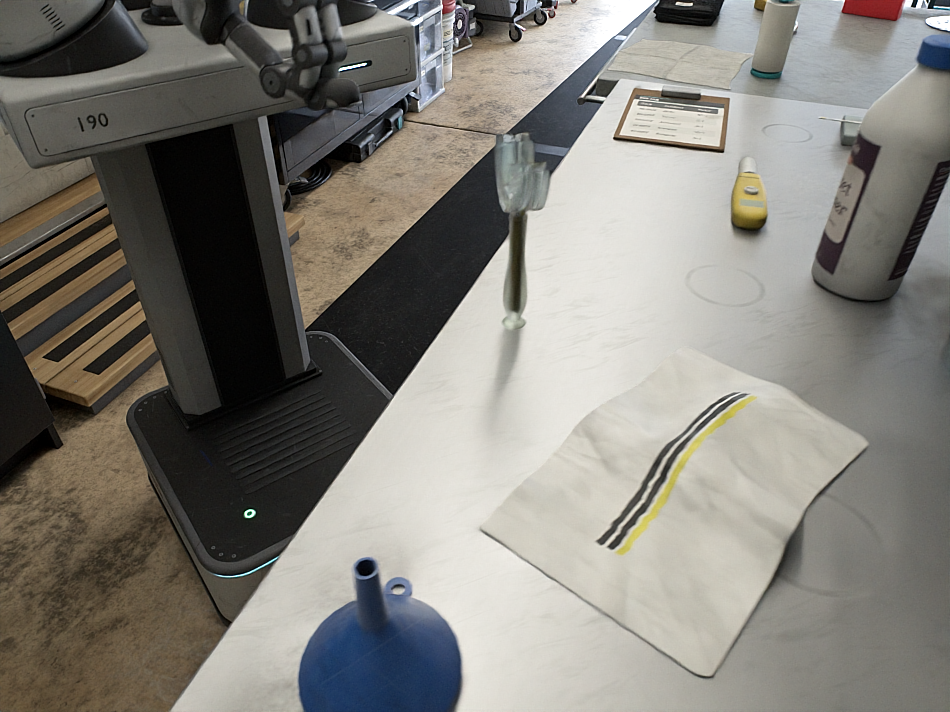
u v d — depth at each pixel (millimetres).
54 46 801
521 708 398
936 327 670
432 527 492
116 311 2083
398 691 374
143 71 823
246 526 1280
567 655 422
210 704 398
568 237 799
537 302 701
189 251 1277
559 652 423
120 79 808
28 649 1378
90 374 1868
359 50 957
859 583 459
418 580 460
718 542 477
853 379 614
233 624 436
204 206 1251
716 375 612
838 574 465
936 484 523
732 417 549
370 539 484
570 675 412
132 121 835
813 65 1331
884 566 469
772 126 1049
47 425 1710
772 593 454
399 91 3223
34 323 1930
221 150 1219
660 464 511
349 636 378
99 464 1744
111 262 2129
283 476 1369
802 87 1238
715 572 463
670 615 435
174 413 1504
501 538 483
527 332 664
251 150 1251
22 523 1608
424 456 544
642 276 738
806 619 440
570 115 3504
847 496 515
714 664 415
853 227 669
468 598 450
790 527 462
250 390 1517
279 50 897
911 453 547
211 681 409
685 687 407
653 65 1326
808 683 409
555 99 3674
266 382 1532
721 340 655
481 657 421
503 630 434
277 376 1541
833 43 1438
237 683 408
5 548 1556
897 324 674
